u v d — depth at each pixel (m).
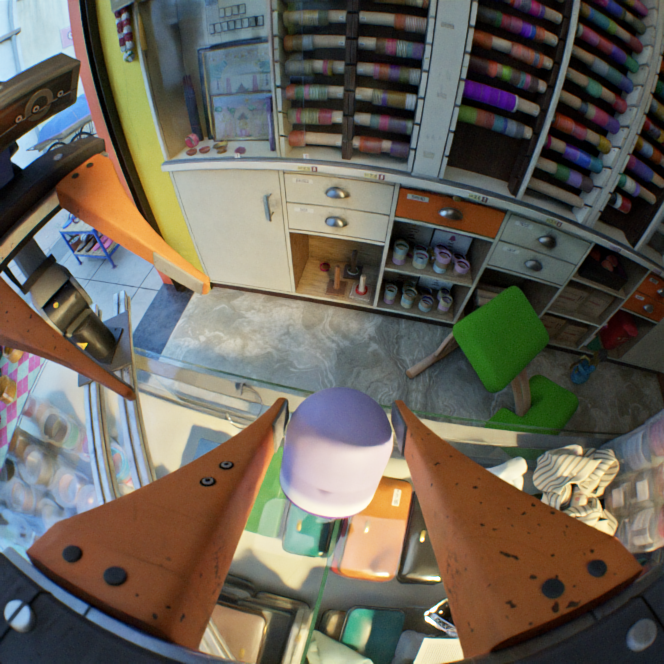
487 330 1.042
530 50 0.505
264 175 1.123
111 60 0.654
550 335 1.538
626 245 0.892
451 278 1.390
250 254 1.526
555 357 1.607
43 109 0.072
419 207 1.107
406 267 1.420
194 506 0.055
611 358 1.493
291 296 1.797
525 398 1.148
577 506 0.292
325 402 0.117
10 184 0.085
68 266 2.054
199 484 0.064
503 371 0.996
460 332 1.047
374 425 0.113
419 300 1.698
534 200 0.973
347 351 1.625
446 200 1.049
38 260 0.313
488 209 1.024
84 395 0.418
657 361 1.352
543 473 0.362
